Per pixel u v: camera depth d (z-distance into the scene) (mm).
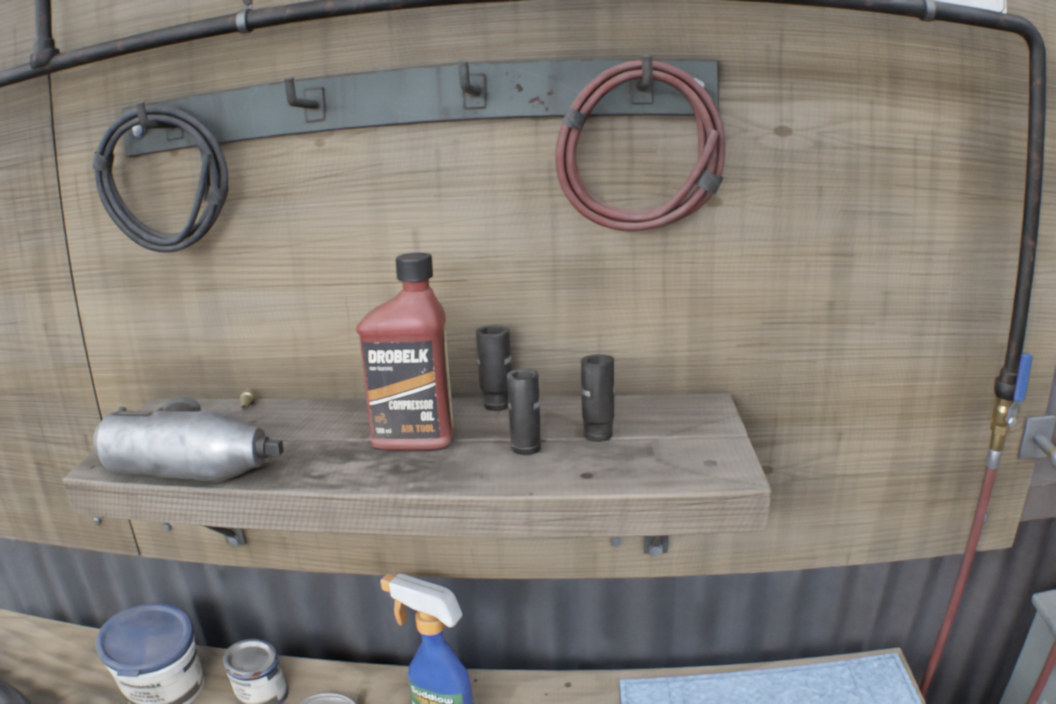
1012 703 982
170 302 886
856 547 948
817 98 760
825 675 966
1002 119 744
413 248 847
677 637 1175
